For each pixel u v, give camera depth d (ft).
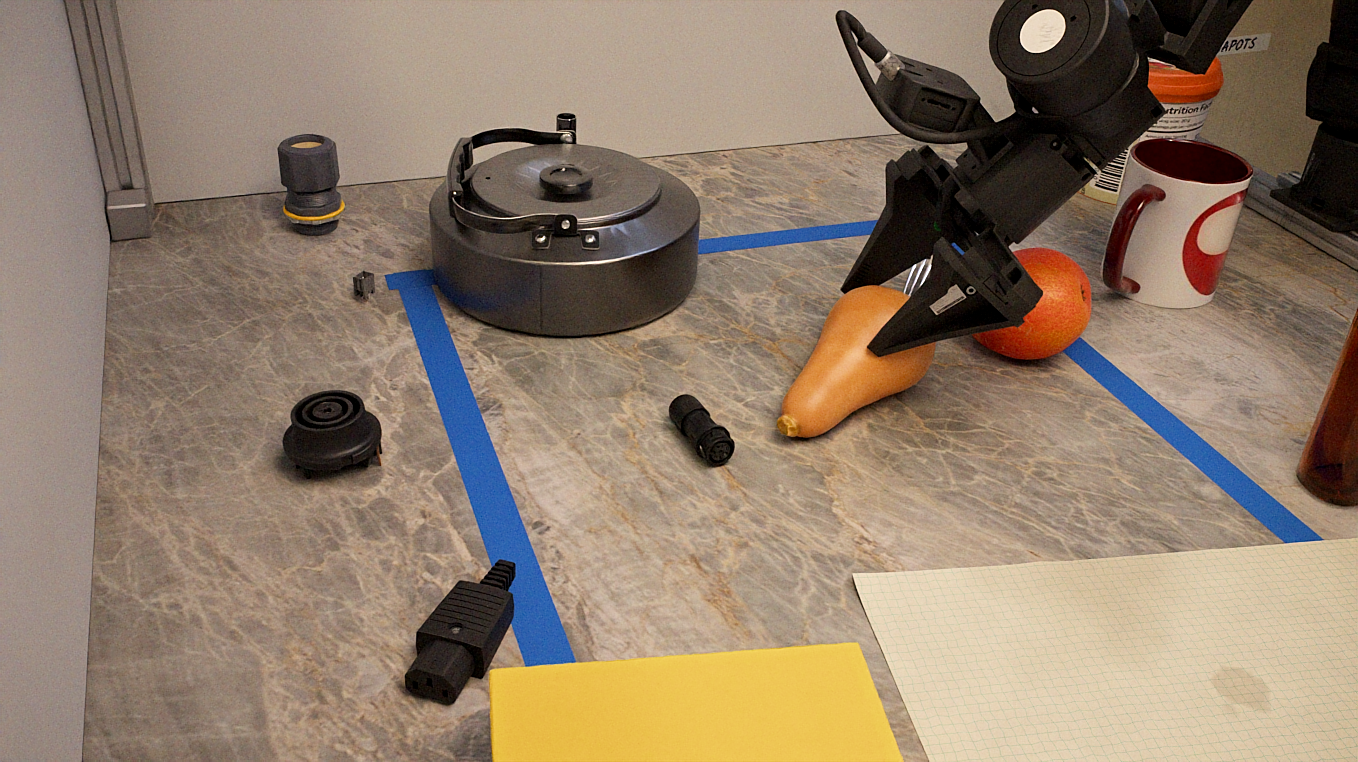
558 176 2.785
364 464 2.239
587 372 2.563
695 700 1.581
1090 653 1.933
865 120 3.708
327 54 3.090
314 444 2.177
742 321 2.770
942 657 1.916
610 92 3.392
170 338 2.604
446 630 1.829
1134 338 2.783
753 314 2.799
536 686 1.589
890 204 2.517
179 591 1.967
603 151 2.931
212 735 1.729
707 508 2.203
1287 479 2.354
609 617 1.961
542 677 1.602
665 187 2.841
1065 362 2.681
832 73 3.589
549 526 2.142
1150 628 1.991
